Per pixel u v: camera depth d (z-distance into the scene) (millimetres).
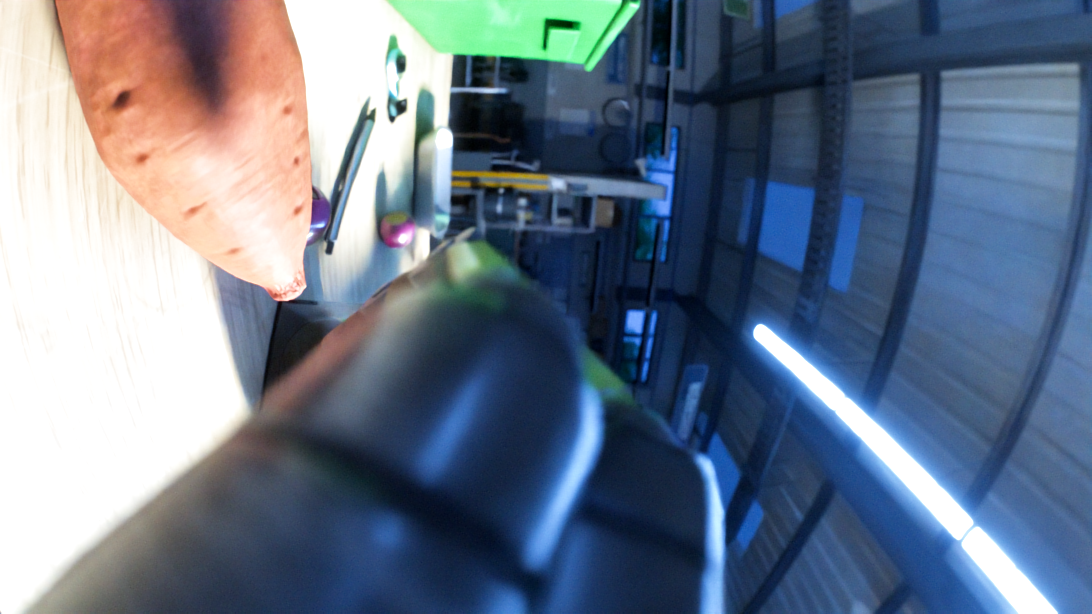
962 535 984
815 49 3535
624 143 6370
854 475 2706
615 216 6544
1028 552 992
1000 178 1562
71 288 64
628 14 287
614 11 298
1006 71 1308
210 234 91
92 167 68
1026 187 1341
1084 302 948
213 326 143
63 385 60
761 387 4196
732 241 6006
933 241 2266
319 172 239
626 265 6839
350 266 309
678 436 4491
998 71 1376
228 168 83
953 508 1099
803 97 3923
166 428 107
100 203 74
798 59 3887
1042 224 1252
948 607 1267
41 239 52
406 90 398
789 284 4454
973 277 1877
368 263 350
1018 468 1281
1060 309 1104
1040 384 1226
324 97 226
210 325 141
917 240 2403
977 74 1570
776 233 4951
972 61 1489
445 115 609
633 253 7094
